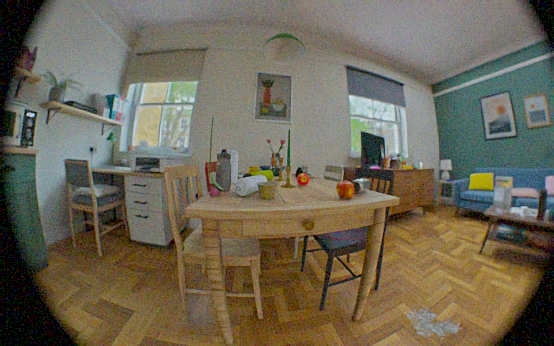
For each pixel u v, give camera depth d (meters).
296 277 0.972
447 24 1.193
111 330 0.228
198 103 1.724
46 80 0.400
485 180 1.385
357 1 1.330
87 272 0.455
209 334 0.444
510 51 0.858
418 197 1.828
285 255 1.271
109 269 0.598
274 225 0.497
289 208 0.465
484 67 1.432
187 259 0.570
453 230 1.273
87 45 0.753
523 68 0.727
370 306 0.632
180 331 0.411
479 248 0.777
